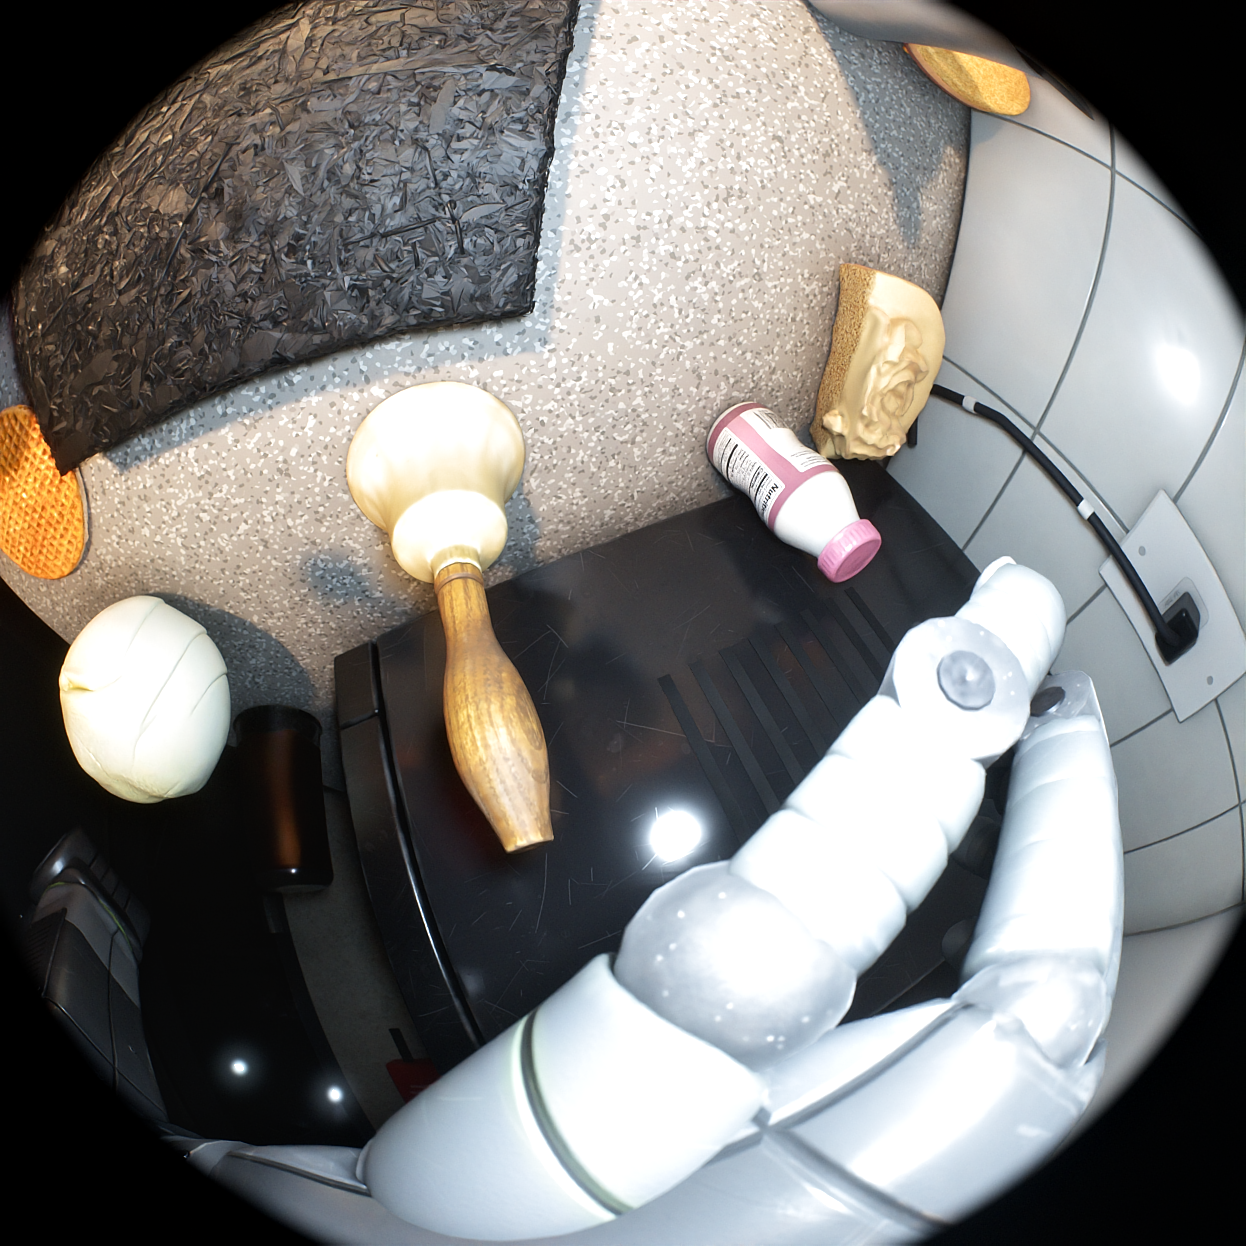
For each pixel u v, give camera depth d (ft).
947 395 0.625
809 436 0.842
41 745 1.175
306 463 0.470
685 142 0.304
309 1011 1.427
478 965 0.437
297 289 0.244
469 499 0.451
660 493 0.819
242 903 9.032
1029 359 0.475
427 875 0.507
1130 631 0.429
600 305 0.479
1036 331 0.423
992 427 0.651
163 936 7.337
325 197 0.187
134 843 2.147
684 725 0.600
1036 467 0.578
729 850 0.503
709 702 0.614
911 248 0.486
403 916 0.472
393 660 0.698
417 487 0.442
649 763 0.577
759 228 0.433
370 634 0.785
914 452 0.917
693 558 0.754
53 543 0.225
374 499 0.501
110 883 0.301
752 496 0.681
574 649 0.681
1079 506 0.412
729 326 0.567
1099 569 0.472
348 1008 1.499
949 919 0.390
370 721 0.639
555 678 0.657
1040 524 0.619
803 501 0.589
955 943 0.195
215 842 7.921
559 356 0.522
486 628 0.409
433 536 0.448
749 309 0.550
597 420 0.633
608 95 0.231
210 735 0.449
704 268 0.473
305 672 0.776
